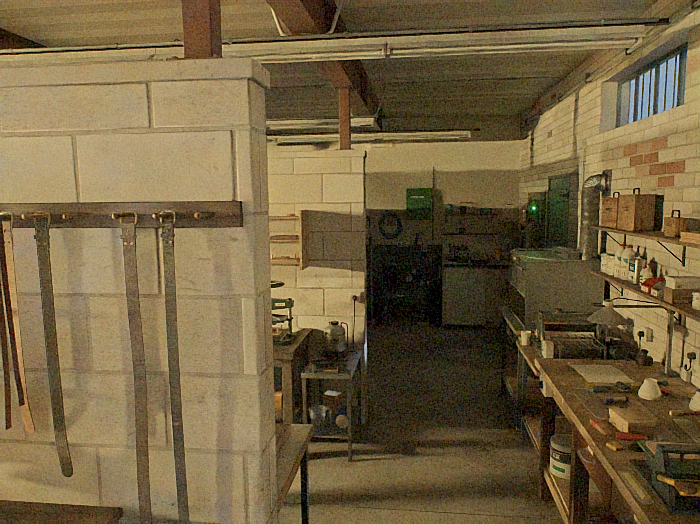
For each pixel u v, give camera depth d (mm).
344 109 4078
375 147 7895
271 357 1589
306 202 4174
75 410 1557
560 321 3588
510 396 4909
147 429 1479
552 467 3100
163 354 1500
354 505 3200
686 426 2253
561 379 2849
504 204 7804
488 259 7802
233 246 1436
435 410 4607
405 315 8187
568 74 5142
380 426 4298
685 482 1507
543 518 3055
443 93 6035
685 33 2942
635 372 2948
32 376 1560
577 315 3539
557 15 3449
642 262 3190
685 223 2680
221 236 1437
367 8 3280
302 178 4153
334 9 3232
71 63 2940
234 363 1478
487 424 4314
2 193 1500
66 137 1458
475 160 7779
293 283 4266
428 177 7891
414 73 5034
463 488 3374
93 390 1541
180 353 1494
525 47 2649
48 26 3563
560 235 5502
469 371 5621
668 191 3057
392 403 4773
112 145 1443
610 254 3689
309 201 4168
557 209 5628
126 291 1431
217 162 1413
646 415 2220
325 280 4230
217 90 1390
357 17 3446
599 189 4042
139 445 1488
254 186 1420
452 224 7932
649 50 3326
